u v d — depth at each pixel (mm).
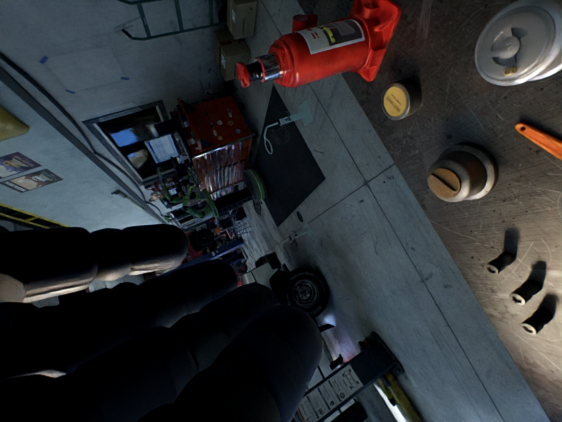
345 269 3148
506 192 422
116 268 64
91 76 2894
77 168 4194
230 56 2943
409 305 2277
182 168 4995
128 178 5125
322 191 2847
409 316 2347
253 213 6758
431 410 2696
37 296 55
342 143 2176
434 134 491
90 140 3774
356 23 481
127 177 5073
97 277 63
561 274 401
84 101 3141
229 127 3697
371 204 2166
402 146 569
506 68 264
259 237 7415
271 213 5129
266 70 448
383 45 499
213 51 3359
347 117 1987
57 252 55
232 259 14020
